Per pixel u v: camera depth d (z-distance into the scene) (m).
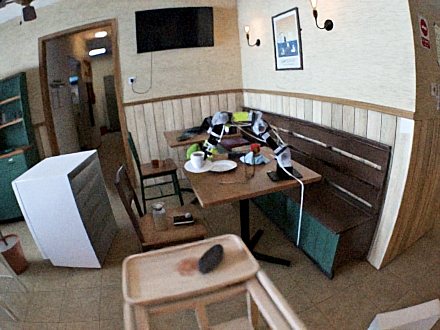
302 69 1.927
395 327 0.706
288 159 1.313
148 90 2.803
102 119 7.684
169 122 3.074
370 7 1.063
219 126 1.262
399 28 0.934
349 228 1.329
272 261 1.699
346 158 1.609
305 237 1.678
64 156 1.870
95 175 1.878
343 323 1.103
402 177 1.201
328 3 1.386
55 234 1.547
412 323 0.689
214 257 0.706
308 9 1.613
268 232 2.097
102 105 7.529
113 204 2.777
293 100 2.200
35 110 2.394
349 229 1.337
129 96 2.797
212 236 2.109
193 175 1.491
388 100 1.196
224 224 2.276
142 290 0.623
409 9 0.810
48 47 2.397
